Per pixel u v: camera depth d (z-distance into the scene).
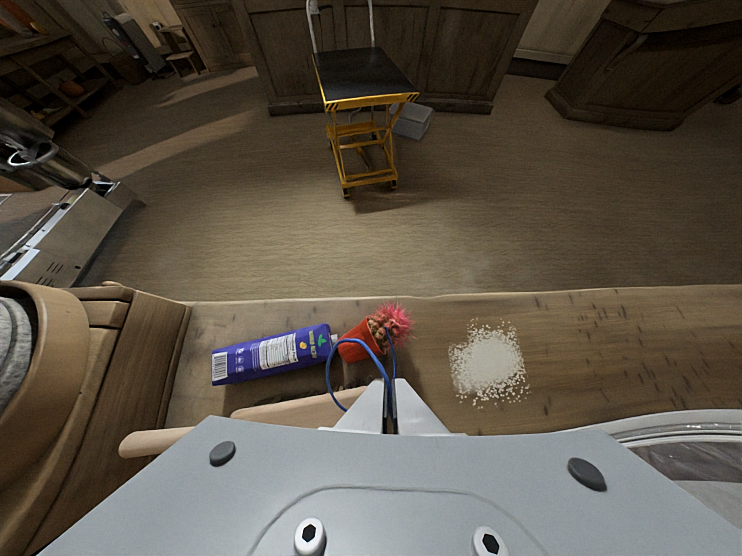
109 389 0.171
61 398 0.137
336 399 0.168
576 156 1.594
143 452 0.159
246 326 0.276
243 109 1.917
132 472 0.180
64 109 1.916
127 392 0.187
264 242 1.240
